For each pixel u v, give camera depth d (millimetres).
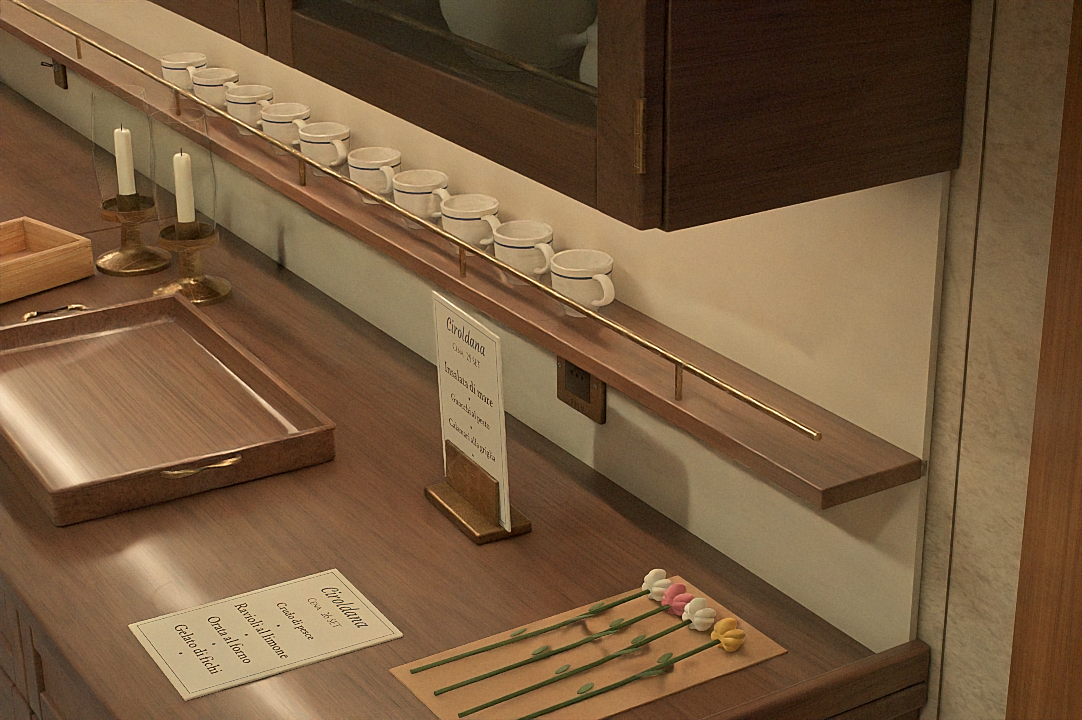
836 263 1606
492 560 1833
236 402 2156
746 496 1789
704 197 1346
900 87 1411
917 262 1522
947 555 1581
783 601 1757
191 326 2343
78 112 3180
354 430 2107
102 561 1839
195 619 1732
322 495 1963
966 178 1470
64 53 2863
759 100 1344
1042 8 1369
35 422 2112
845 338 1617
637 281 1868
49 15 3099
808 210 1623
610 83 1321
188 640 1699
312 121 2418
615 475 1979
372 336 2358
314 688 1630
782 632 1707
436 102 1538
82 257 2535
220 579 1804
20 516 1926
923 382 1546
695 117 1319
